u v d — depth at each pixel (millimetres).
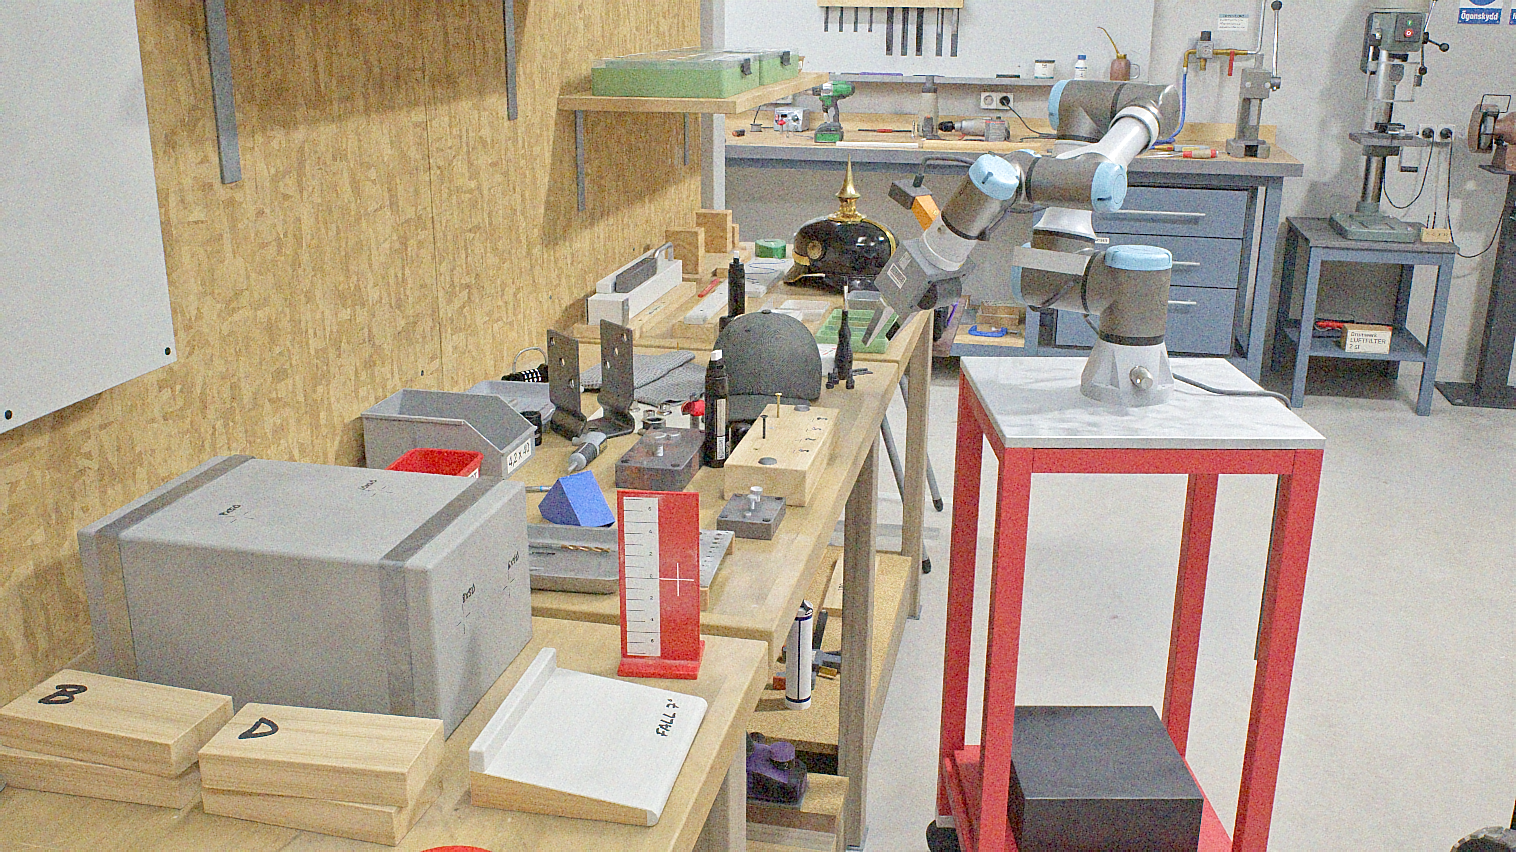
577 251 2343
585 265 2389
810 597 2987
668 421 1820
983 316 5322
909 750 2683
